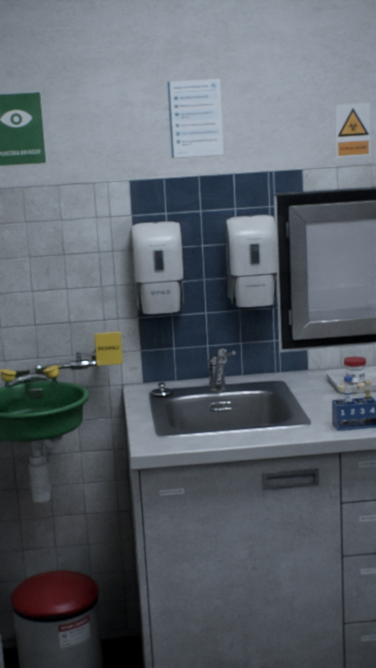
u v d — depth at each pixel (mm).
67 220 2955
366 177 2998
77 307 3016
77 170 2931
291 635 2684
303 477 2600
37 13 2823
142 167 2945
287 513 2603
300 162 2980
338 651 2707
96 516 3173
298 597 2660
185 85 2901
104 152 2926
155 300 2927
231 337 3076
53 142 2908
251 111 2934
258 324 3074
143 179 2946
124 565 3219
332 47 2912
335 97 2945
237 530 2602
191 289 3032
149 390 3012
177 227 2917
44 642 2901
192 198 2970
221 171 2967
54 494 3145
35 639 2907
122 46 2863
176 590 2627
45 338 3029
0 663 2172
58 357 3047
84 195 2942
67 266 2985
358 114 2961
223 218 2991
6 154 2903
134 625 3270
